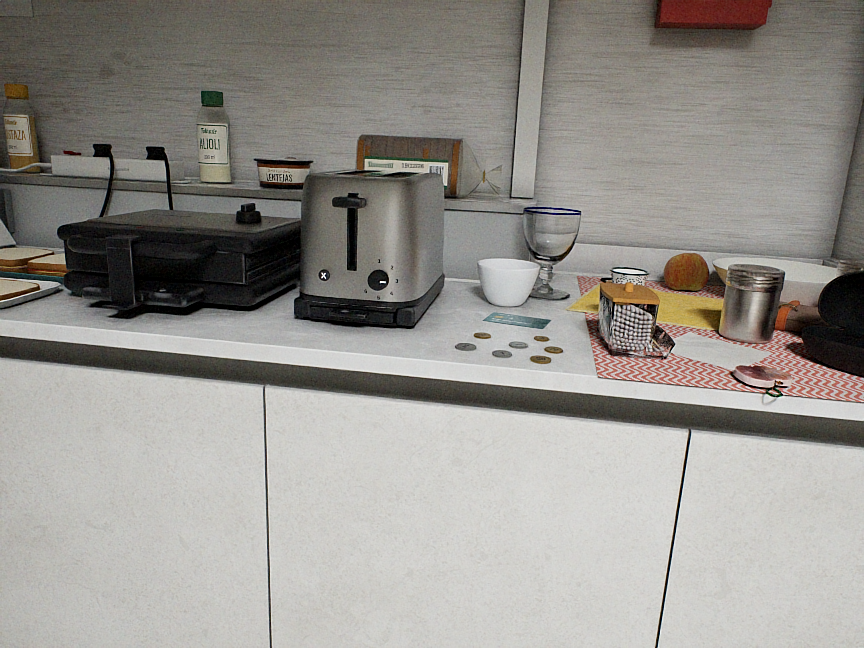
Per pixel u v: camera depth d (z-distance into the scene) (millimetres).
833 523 737
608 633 820
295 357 773
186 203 1233
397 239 827
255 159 1237
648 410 792
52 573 945
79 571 935
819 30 1141
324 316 863
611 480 768
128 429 861
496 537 812
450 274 1184
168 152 1392
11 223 1295
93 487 894
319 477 832
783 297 1041
